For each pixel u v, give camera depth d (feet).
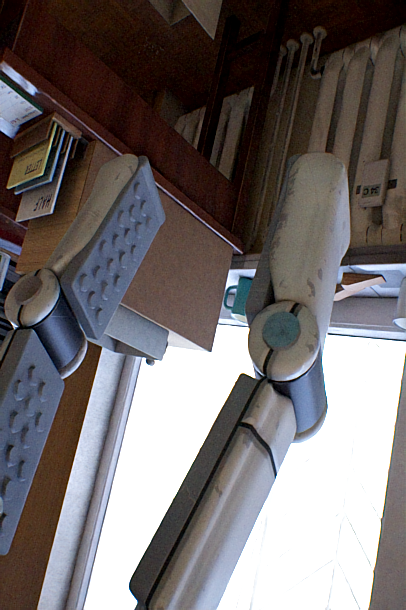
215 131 5.609
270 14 5.248
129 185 0.393
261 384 0.251
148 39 6.623
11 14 4.057
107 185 0.394
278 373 0.252
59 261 0.356
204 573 0.219
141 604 0.216
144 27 6.451
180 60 6.774
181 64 6.838
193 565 0.216
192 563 0.216
